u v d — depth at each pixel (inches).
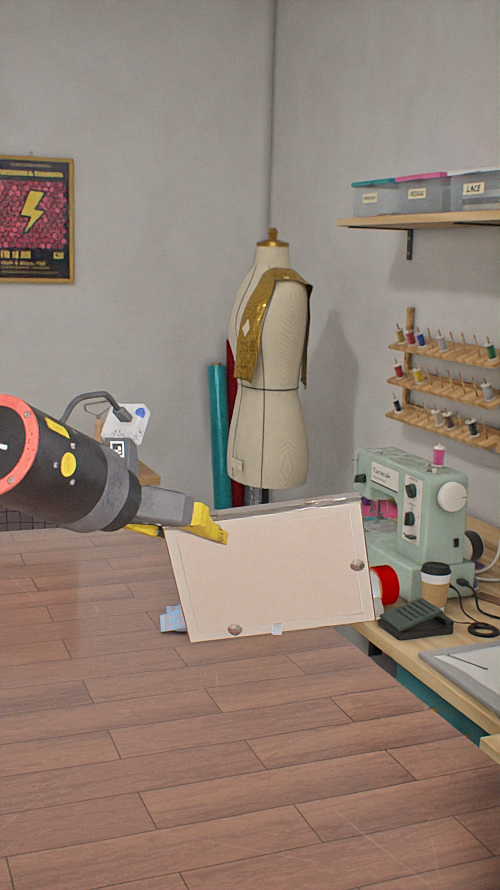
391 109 120.02
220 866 42.48
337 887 41.24
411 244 116.71
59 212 145.62
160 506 34.50
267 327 119.28
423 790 49.08
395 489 89.75
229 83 151.49
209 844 44.07
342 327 135.13
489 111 101.30
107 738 53.54
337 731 55.06
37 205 144.29
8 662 63.08
